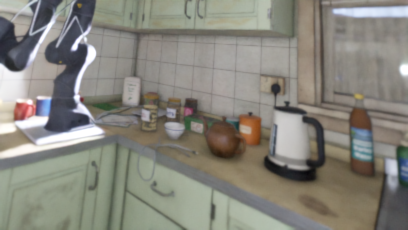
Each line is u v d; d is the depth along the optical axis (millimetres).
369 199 805
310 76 1261
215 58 1642
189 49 1788
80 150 1071
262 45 1460
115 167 1202
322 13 1338
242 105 1468
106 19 1550
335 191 838
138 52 2115
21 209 906
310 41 1291
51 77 1600
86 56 1270
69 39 1193
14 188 897
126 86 1838
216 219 847
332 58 1270
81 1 1216
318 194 809
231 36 1598
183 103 1733
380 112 1079
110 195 1174
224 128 1059
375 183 922
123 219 1107
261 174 917
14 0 1185
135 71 2104
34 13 977
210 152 1087
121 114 1571
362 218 700
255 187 820
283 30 1241
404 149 941
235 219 809
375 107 1128
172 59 1869
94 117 1459
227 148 1021
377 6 1212
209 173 891
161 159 1024
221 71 1596
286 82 1339
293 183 868
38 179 957
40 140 1019
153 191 1034
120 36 2012
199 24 1388
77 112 1197
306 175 892
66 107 1168
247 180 863
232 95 1519
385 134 1045
